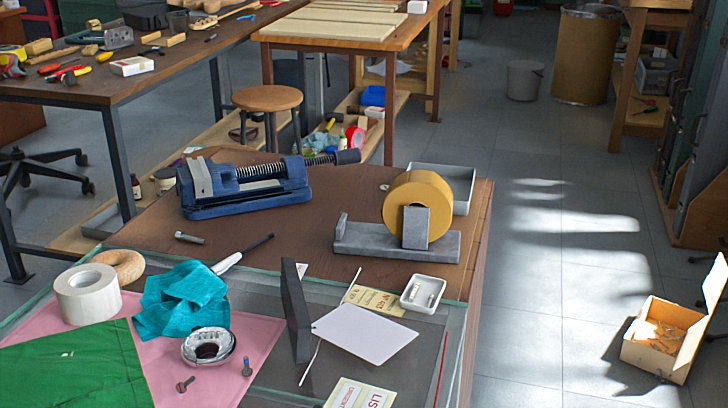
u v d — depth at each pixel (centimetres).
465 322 88.2
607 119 434.7
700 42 288.9
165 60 241.3
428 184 94.0
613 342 226.6
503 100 469.9
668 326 234.4
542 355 220.2
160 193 279.0
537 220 306.5
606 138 403.2
